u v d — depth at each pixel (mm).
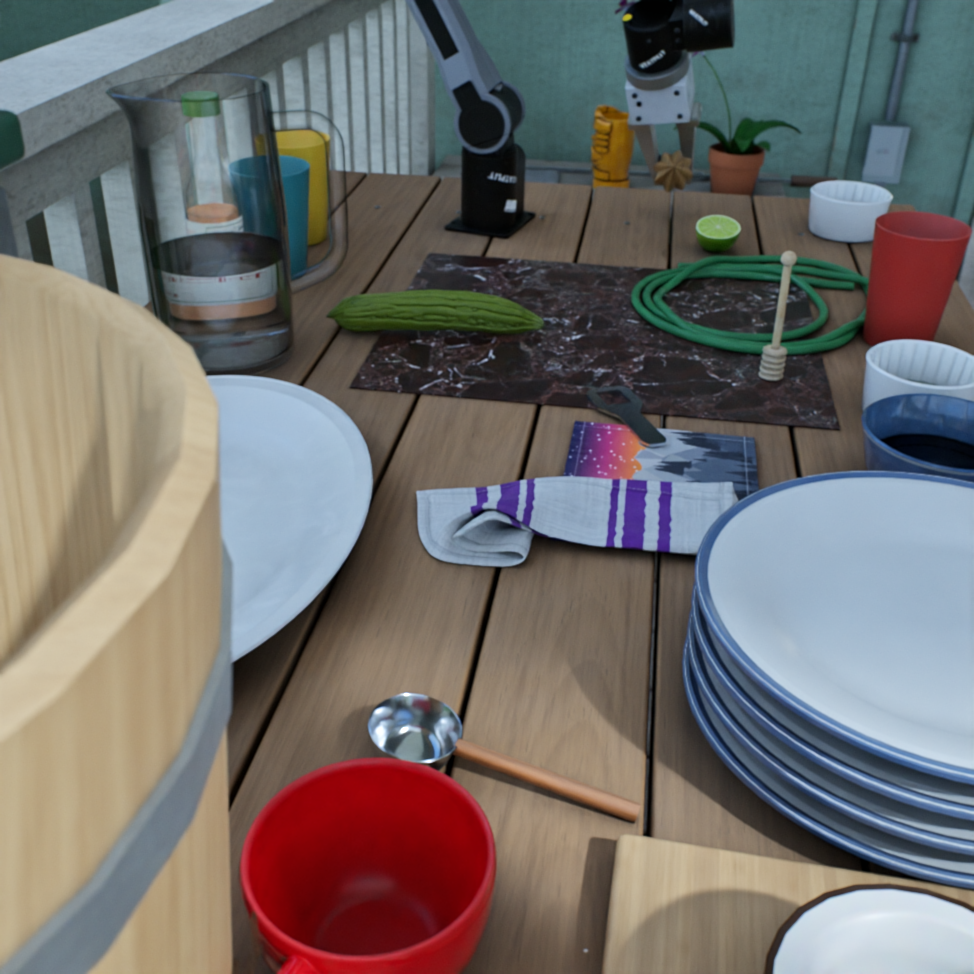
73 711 165
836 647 538
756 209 1364
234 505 749
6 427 322
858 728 469
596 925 479
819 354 991
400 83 2418
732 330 1034
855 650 536
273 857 455
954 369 897
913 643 541
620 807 525
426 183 1435
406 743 566
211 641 225
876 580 586
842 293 1124
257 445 819
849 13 2464
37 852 168
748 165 2376
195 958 244
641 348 996
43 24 2760
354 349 988
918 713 499
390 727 567
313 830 473
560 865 506
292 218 1091
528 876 501
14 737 154
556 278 1143
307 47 1711
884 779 472
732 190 2415
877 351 897
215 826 250
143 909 208
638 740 575
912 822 477
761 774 526
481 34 2609
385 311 995
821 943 387
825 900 402
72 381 297
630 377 944
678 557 718
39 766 161
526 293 1106
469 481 796
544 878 500
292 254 1112
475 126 1198
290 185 1071
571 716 590
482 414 885
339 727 580
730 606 543
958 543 617
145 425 265
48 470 321
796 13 2481
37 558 339
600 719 588
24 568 345
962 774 446
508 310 1000
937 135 2565
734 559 581
